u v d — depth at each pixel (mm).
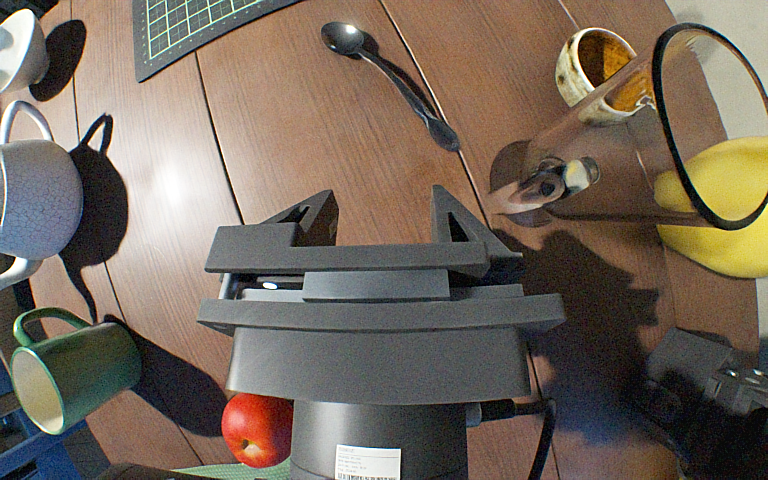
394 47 203
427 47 203
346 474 53
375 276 75
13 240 144
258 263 78
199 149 208
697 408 145
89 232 212
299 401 71
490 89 204
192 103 206
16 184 137
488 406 90
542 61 202
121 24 204
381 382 62
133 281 213
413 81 204
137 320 214
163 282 212
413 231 208
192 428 217
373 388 61
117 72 206
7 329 236
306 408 67
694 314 207
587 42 164
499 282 104
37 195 152
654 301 208
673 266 206
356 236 209
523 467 215
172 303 213
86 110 208
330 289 74
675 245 182
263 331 70
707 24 331
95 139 209
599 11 198
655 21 196
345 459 55
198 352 214
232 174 208
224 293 78
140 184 210
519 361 62
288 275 86
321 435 60
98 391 156
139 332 215
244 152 207
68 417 126
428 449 58
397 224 208
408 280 74
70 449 1030
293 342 68
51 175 164
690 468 126
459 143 206
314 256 77
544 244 207
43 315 162
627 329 209
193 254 211
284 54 204
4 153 131
